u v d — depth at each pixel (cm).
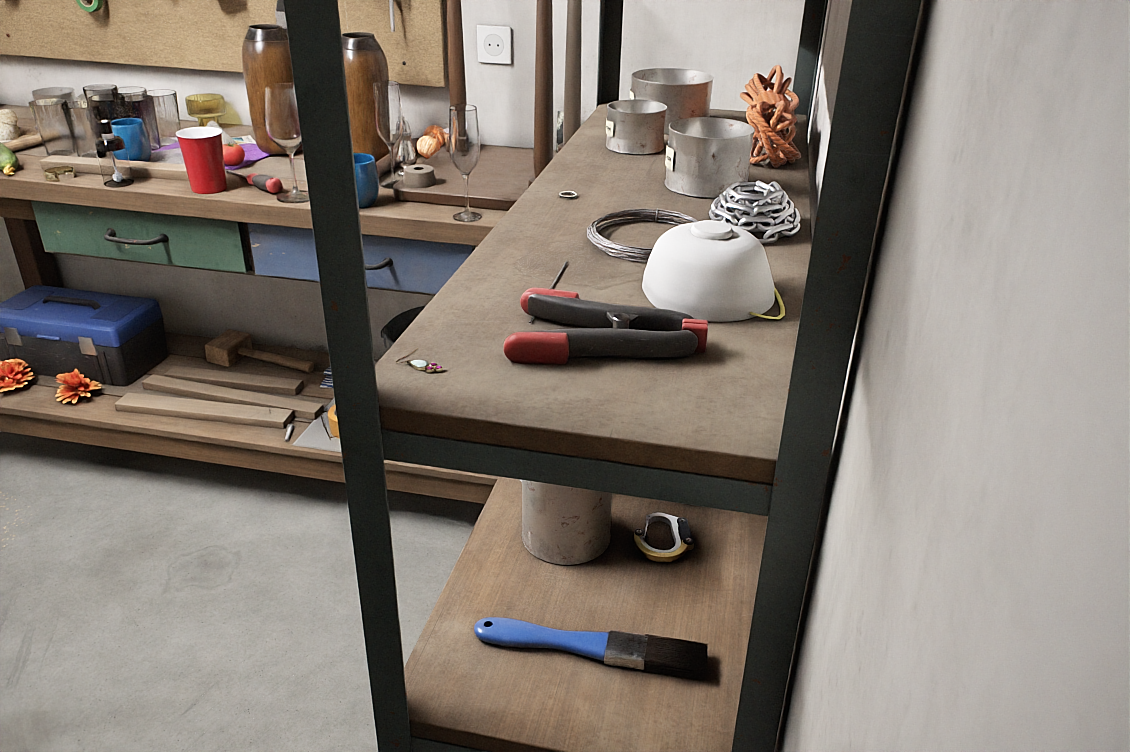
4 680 185.8
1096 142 19.8
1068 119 21.8
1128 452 16.3
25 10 235.6
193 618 201.6
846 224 49.6
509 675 83.4
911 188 42.6
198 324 276.9
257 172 204.2
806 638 62.2
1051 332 21.1
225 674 187.9
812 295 52.0
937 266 34.5
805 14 135.6
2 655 191.6
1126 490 16.2
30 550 220.5
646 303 79.0
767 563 61.8
